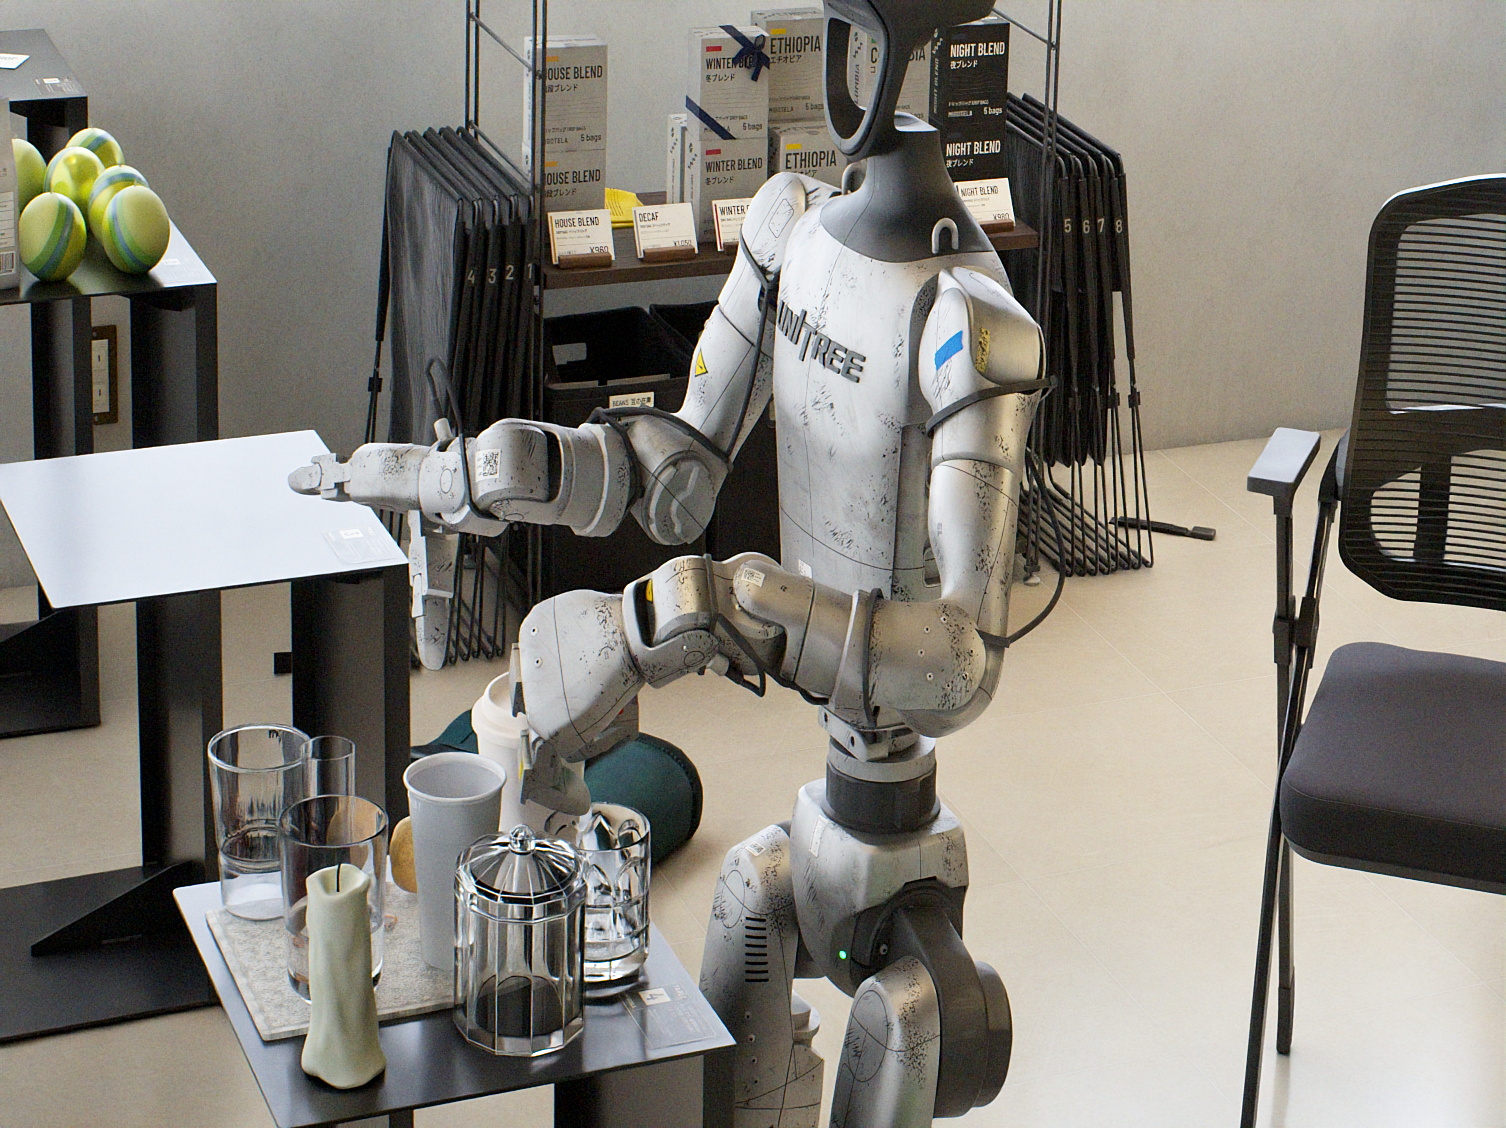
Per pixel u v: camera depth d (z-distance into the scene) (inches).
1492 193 161.72
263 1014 98.50
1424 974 180.00
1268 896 153.75
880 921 106.24
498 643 205.34
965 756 197.99
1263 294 248.17
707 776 192.25
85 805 181.09
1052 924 180.83
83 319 184.20
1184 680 210.70
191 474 135.28
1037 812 192.47
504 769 102.34
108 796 182.31
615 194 213.44
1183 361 245.89
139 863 176.03
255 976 100.39
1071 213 216.75
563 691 94.88
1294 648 157.79
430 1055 97.93
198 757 166.10
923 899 106.99
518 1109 158.95
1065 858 187.78
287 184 208.90
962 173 216.35
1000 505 98.17
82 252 154.17
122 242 154.71
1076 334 218.56
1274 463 152.35
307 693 143.24
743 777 192.61
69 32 199.76
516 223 197.19
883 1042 103.61
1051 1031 170.77
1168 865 188.27
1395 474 160.92
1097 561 223.13
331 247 211.27
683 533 108.23
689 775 184.01
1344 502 160.27
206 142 205.63
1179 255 243.76
